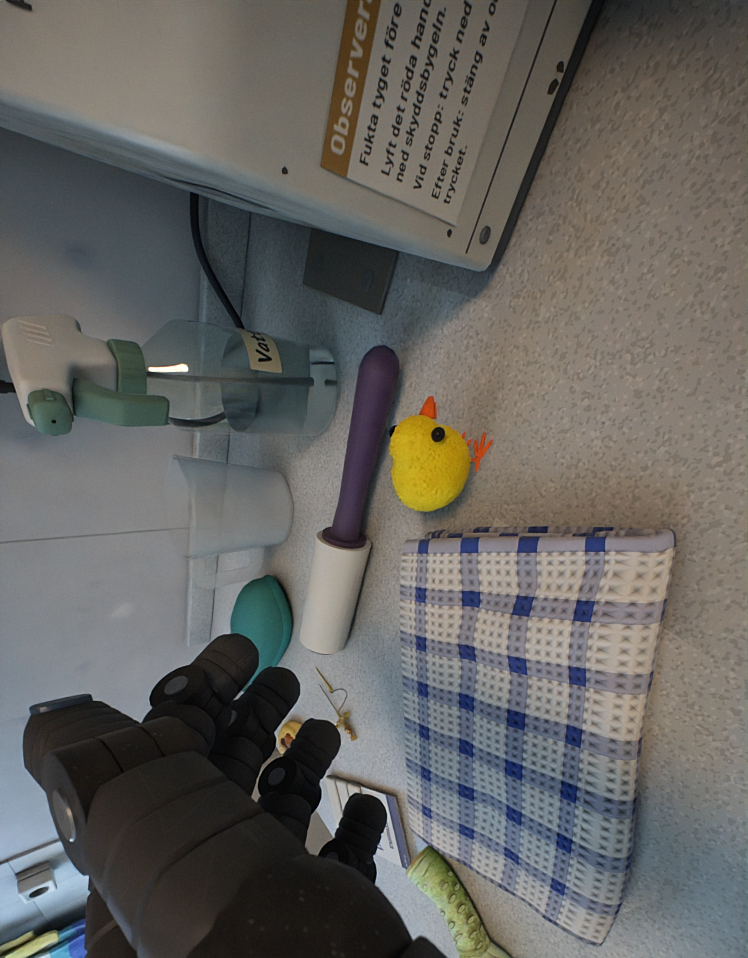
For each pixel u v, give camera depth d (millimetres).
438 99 159
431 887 350
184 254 383
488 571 246
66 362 245
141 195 345
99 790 70
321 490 389
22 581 507
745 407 165
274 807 164
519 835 271
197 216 354
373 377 269
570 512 225
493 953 332
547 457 227
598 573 202
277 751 1211
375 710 401
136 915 59
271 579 469
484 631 254
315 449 382
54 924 1207
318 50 135
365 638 388
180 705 133
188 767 76
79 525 498
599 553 200
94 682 676
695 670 197
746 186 153
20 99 133
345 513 324
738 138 152
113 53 126
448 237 195
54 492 460
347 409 338
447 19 145
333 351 336
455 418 265
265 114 139
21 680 602
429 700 301
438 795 318
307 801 175
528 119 179
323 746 180
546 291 210
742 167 152
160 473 505
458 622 271
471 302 240
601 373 200
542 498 234
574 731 226
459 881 362
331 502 381
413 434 222
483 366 243
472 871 347
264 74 133
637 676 198
